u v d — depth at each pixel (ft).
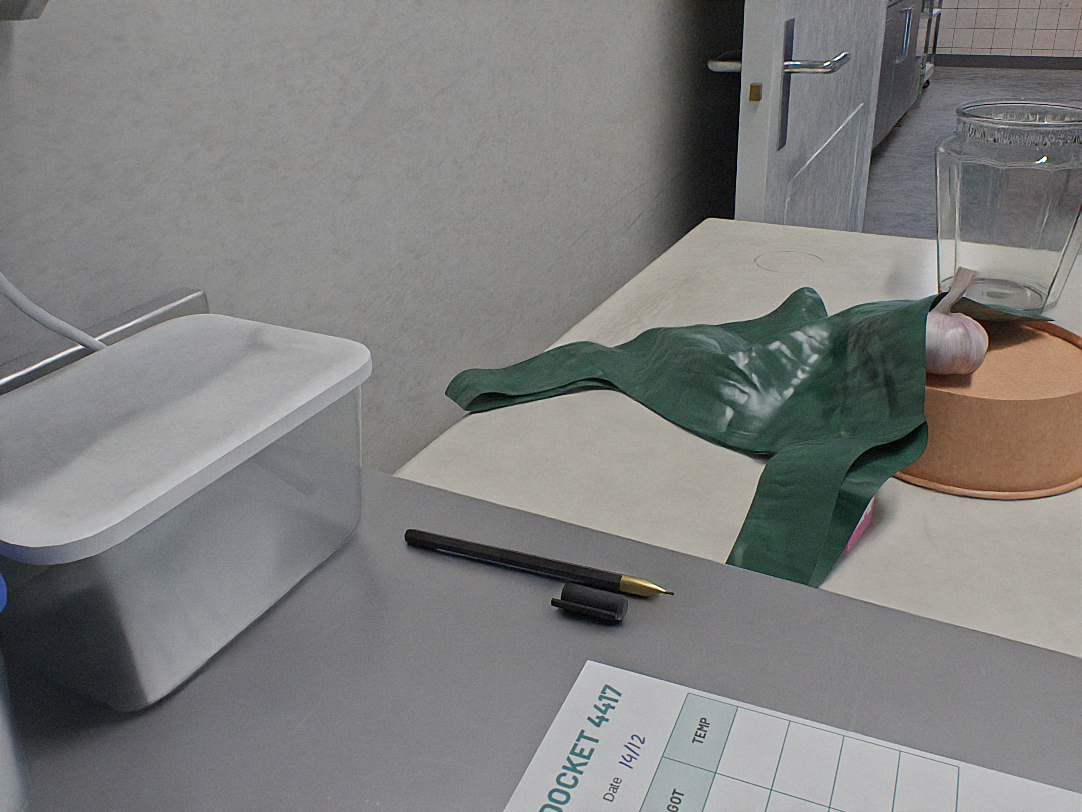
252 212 2.005
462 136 2.669
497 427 2.286
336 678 1.309
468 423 2.311
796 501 1.729
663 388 2.361
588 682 1.277
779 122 3.752
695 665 1.300
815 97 4.382
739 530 1.857
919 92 19.817
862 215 6.940
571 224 3.405
